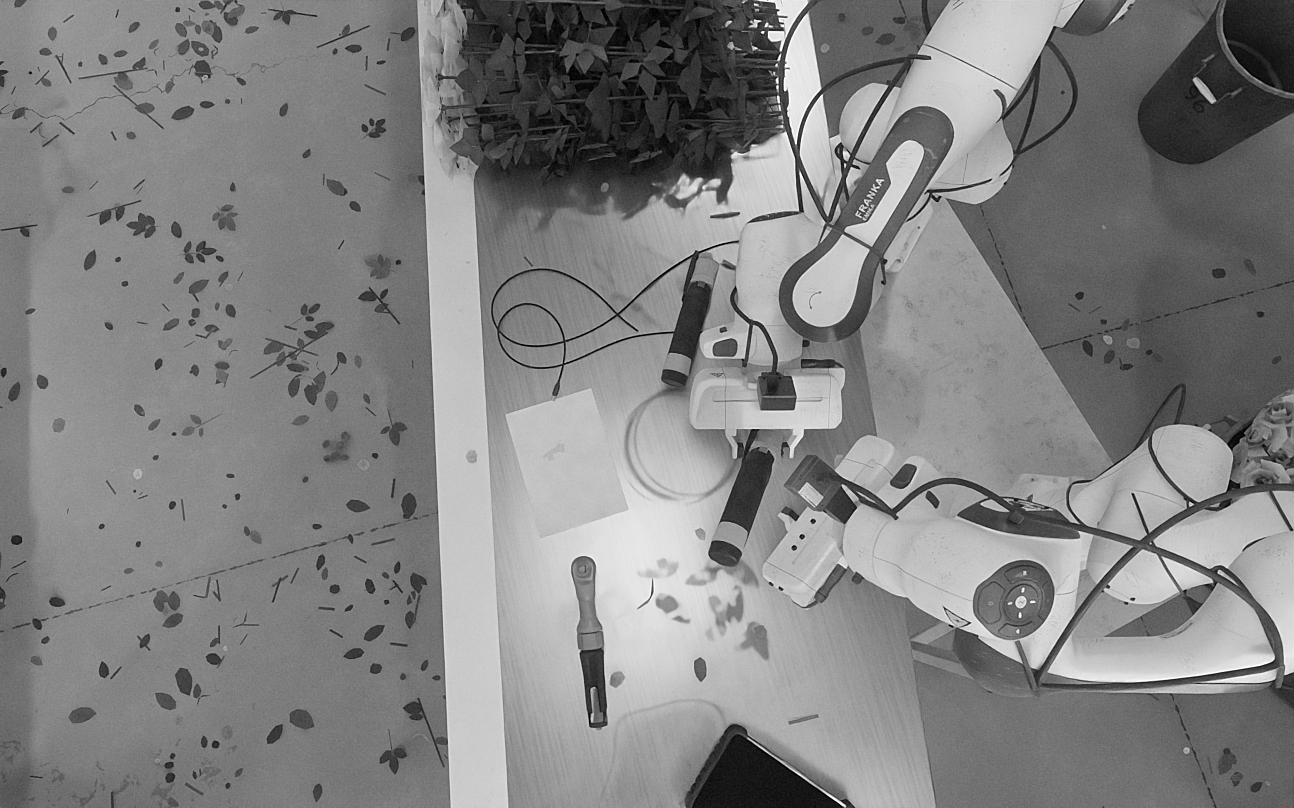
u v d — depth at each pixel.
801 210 0.978
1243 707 1.958
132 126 2.293
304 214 2.235
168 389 2.129
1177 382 2.130
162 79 2.325
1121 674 0.680
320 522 2.054
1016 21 0.729
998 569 0.611
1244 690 0.657
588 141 1.295
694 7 1.286
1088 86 2.317
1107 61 2.334
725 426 1.007
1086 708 1.957
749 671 1.166
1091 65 2.331
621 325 1.277
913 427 1.376
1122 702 1.960
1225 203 2.239
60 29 2.361
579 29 1.228
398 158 2.271
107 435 2.103
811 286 0.812
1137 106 2.303
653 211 1.319
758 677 1.164
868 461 0.833
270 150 2.277
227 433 2.104
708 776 1.100
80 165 2.268
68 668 1.979
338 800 1.915
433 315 1.279
